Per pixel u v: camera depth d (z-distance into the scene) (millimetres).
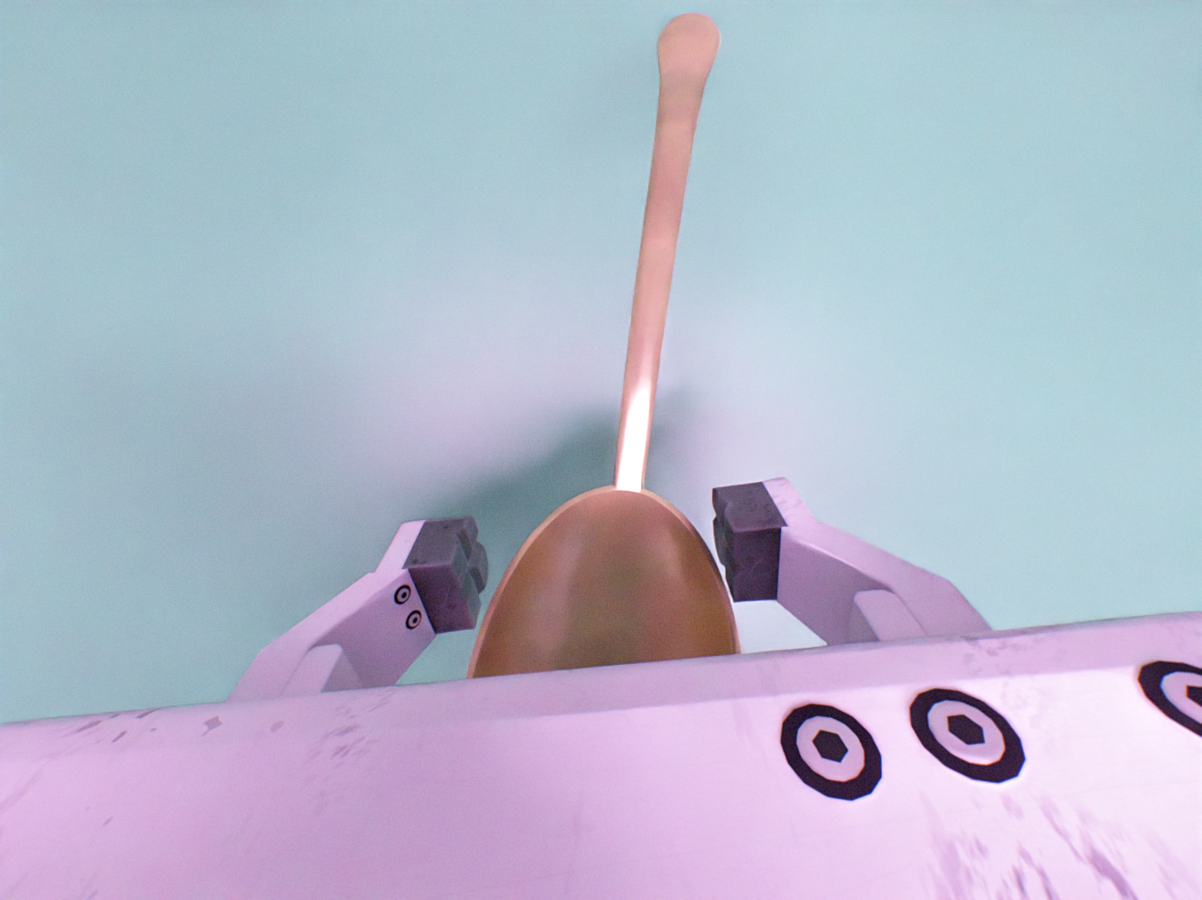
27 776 53
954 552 236
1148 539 239
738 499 93
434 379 215
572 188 207
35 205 200
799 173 211
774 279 216
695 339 218
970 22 206
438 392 216
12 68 193
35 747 56
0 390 208
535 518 225
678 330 217
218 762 51
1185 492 237
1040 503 234
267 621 225
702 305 216
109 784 51
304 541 222
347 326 211
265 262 206
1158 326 226
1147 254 221
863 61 206
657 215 108
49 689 225
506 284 211
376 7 196
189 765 51
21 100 195
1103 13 208
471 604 96
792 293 217
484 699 54
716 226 212
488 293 211
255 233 204
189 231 203
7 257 202
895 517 232
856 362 222
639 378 96
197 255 205
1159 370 229
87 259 203
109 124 197
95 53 194
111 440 212
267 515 219
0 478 212
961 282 219
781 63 205
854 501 230
